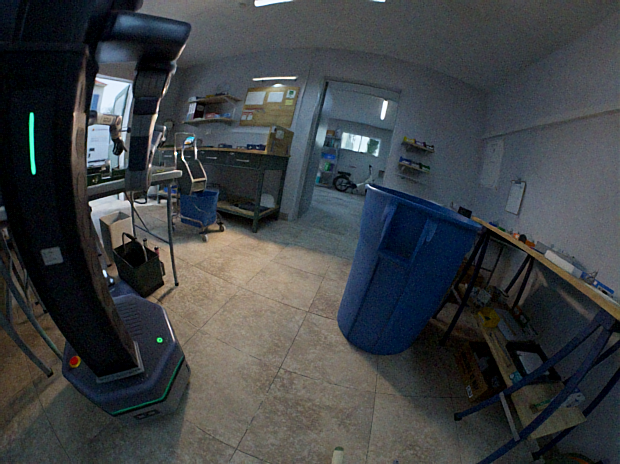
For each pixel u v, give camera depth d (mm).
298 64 1954
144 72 248
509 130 1113
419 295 767
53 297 150
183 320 871
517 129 986
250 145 2179
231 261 1537
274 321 1068
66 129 109
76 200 174
